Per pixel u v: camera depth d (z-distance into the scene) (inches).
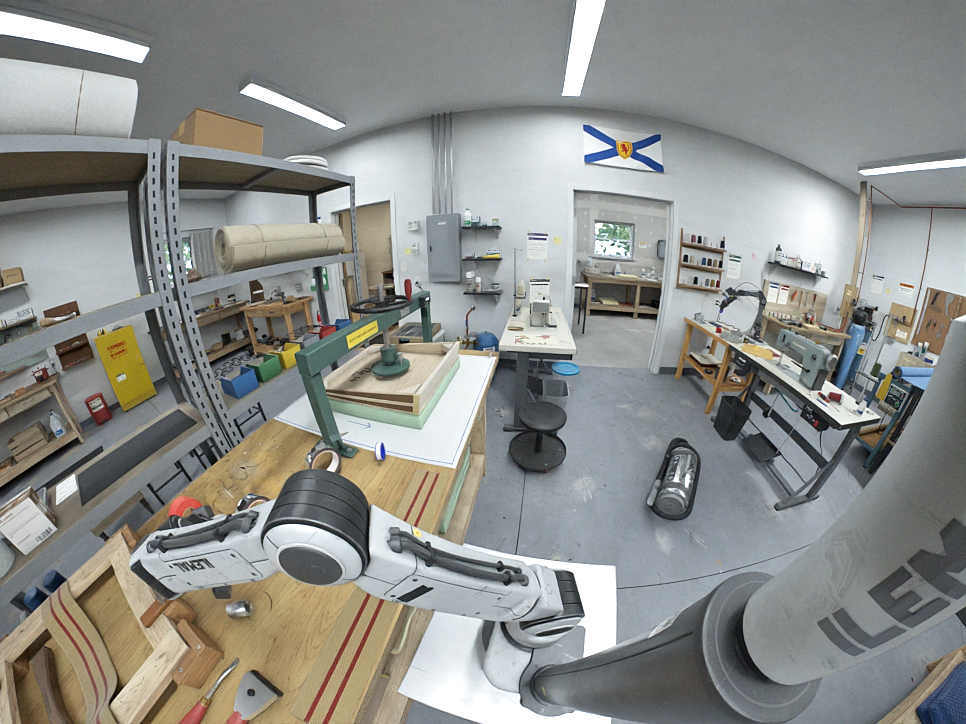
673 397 89.86
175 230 15.86
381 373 37.34
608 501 51.73
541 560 19.27
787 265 71.06
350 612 10.80
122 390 60.70
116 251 57.91
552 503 53.68
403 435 30.22
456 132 91.30
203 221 113.30
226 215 130.06
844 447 22.75
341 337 27.07
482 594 5.93
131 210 13.97
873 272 45.40
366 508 5.95
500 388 105.96
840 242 54.87
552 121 82.16
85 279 42.29
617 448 68.61
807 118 27.16
